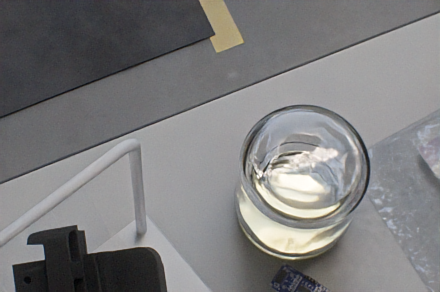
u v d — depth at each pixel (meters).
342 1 1.921
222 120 0.862
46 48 1.867
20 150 1.808
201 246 0.827
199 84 1.858
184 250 0.825
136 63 1.862
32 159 1.803
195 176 0.846
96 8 1.896
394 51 0.887
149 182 0.843
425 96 0.875
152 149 0.852
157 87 1.854
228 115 0.864
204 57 1.876
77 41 1.873
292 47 1.887
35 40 1.871
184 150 0.852
